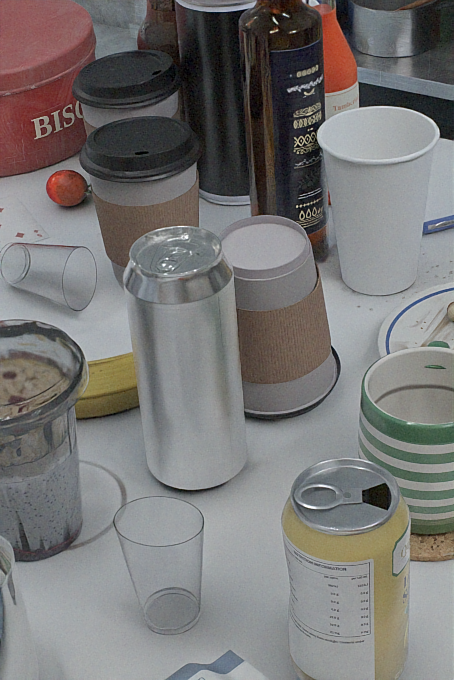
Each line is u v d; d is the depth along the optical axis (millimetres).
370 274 1064
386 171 1000
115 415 976
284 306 905
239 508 889
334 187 1034
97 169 1029
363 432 830
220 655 789
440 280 1089
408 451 803
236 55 1123
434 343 872
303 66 1014
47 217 1211
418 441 798
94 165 1033
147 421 880
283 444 938
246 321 910
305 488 707
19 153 1265
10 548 725
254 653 789
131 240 1058
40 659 795
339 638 715
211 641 798
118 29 3440
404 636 738
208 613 816
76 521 866
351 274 1075
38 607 829
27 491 822
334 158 1013
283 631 801
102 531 880
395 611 717
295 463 921
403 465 810
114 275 1127
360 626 710
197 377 843
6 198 1243
